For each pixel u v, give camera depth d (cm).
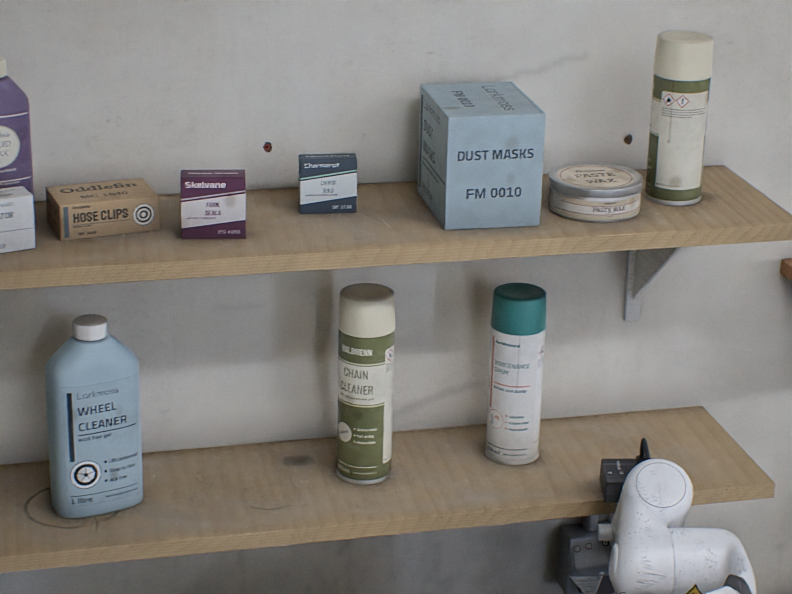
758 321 241.6
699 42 209.4
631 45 223.3
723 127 230.2
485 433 234.6
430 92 210.6
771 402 246.6
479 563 244.9
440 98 208.3
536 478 223.2
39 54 206.8
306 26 212.9
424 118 212.8
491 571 245.8
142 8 207.7
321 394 230.4
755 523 253.1
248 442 230.4
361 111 218.2
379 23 214.8
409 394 233.3
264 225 206.4
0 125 198.6
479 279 229.8
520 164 205.1
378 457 219.8
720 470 226.3
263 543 209.8
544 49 220.8
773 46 227.8
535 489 220.5
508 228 207.3
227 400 227.7
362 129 219.1
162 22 208.8
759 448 248.8
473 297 230.5
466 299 230.4
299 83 215.2
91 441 208.1
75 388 205.1
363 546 239.8
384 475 221.4
